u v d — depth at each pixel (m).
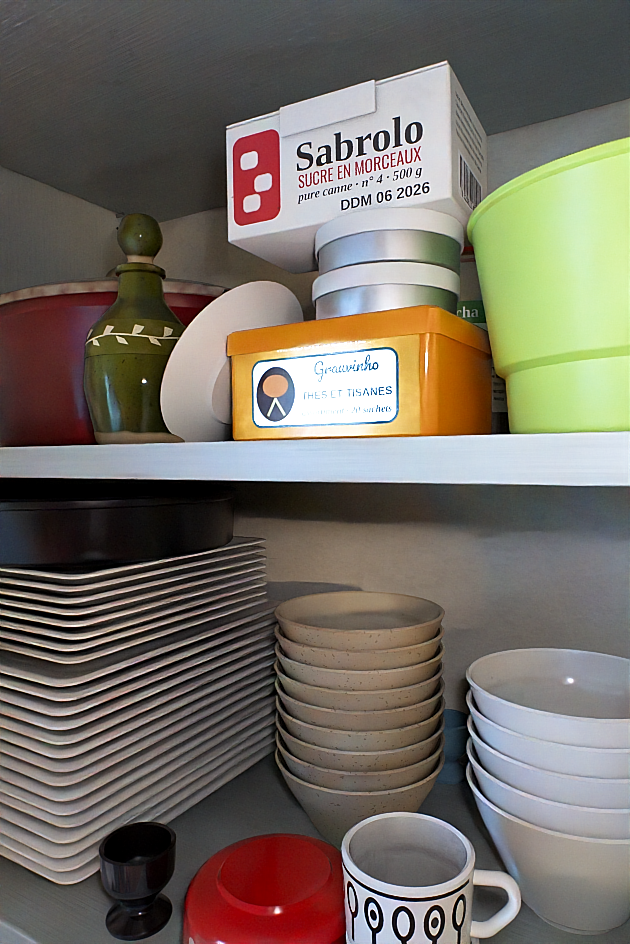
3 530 0.439
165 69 0.474
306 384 0.305
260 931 0.317
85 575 0.418
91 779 0.421
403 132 0.291
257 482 0.729
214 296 0.457
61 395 0.463
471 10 0.414
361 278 0.297
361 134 0.300
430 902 0.275
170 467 0.313
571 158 0.229
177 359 0.336
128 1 0.403
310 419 0.304
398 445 0.251
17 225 0.645
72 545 0.442
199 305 0.453
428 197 0.286
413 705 0.427
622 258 0.226
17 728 0.412
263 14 0.416
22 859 0.417
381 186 0.296
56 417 0.468
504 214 0.258
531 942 0.370
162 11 0.412
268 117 0.322
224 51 0.454
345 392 0.294
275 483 0.716
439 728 0.454
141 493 0.673
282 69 0.475
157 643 0.516
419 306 0.274
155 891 0.377
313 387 0.303
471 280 0.596
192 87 0.497
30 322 0.462
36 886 0.423
